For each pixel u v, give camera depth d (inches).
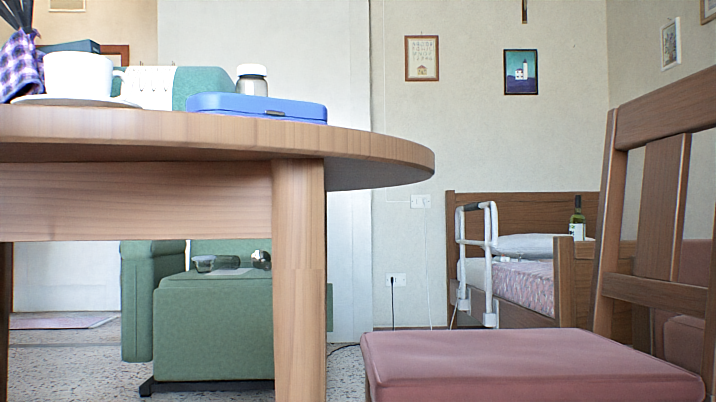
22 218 27.83
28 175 27.90
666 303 38.32
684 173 38.73
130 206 28.01
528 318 94.47
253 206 28.19
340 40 159.16
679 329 62.59
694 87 37.76
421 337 44.30
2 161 27.62
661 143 41.32
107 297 224.74
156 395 109.64
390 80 161.95
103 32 227.38
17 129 21.63
